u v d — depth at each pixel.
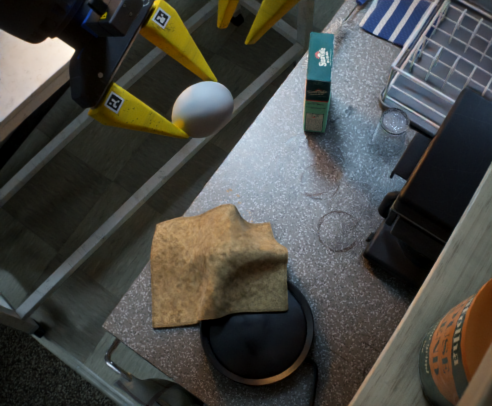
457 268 0.478
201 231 0.978
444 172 0.711
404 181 1.027
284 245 0.998
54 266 1.948
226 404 0.917
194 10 2.263
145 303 0.975
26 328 1.748
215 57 2.186
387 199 0.867
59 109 2.144
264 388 0.923
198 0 2.279
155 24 0.651
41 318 1.891
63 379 1.824
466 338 0.328
